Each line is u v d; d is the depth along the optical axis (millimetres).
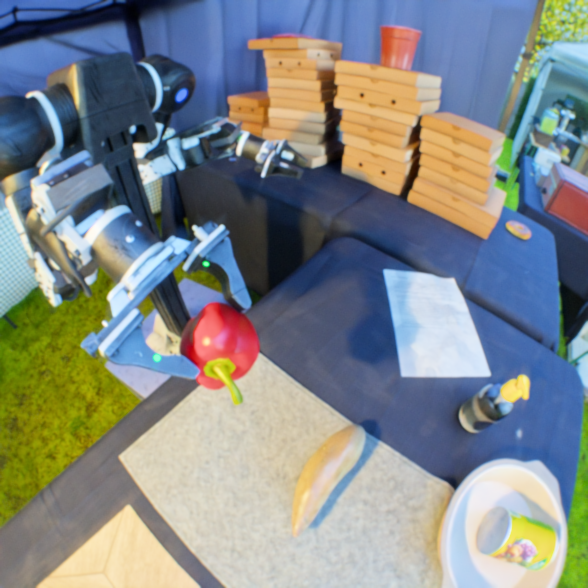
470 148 735
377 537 312
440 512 321
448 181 843
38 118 230
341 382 493
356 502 350
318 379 496
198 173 1200
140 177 450
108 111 309
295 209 945
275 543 309
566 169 1046
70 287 316
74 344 1320
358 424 440
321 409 454
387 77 750
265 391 473
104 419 1074
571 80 3423
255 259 1307
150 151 546
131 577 253
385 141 888
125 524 305
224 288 279
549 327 575
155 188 1797
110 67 275
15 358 1221
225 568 280
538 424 410
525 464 317
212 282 1674
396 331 569
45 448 923
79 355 1290
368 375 502
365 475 378
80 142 303
